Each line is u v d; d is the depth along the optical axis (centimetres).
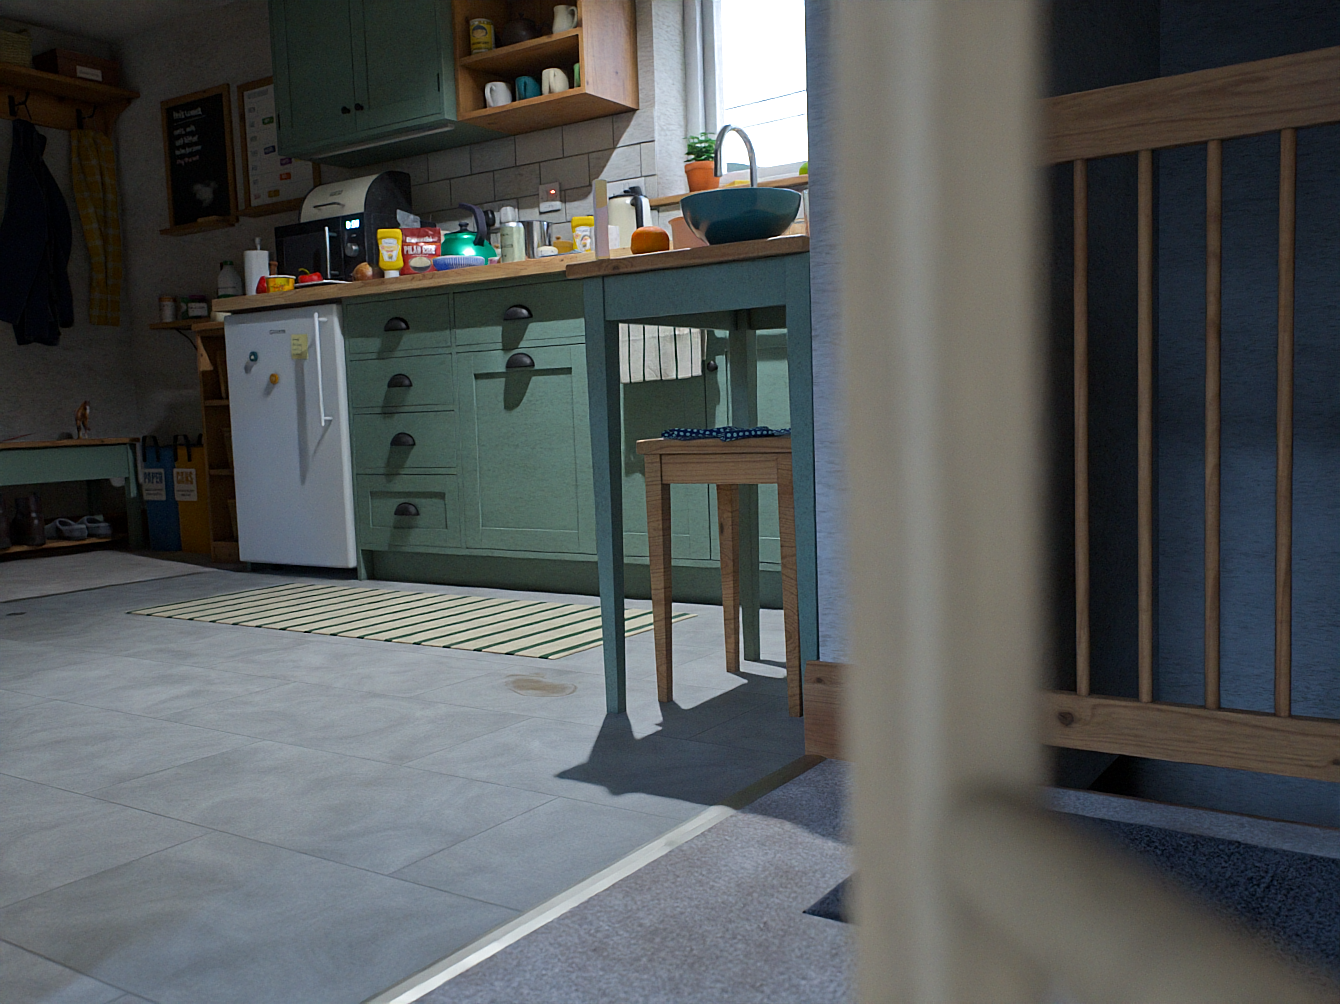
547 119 376.9
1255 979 10.6
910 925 16.4
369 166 435.2
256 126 467.7
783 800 152.0
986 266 15.5
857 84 16.8
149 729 199.4
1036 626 16.1
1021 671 16.0
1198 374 286.8
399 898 125.5
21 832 150.8
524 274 320.1
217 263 490.1
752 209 177.1
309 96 404.9
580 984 105.3
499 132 392.1
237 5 468.7
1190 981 11.0
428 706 208.0
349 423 369.5
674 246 201.8
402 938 115.9
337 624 292.5
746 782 159.8
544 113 369.3
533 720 195.9
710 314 221.5
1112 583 258.7
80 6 470.8
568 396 321.3
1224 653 289.1
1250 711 134.6
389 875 131.9
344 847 141.0
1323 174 269.0
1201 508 289.0
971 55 15.3
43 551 496.1
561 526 326.7
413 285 343.5
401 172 406.9
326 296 364.3
